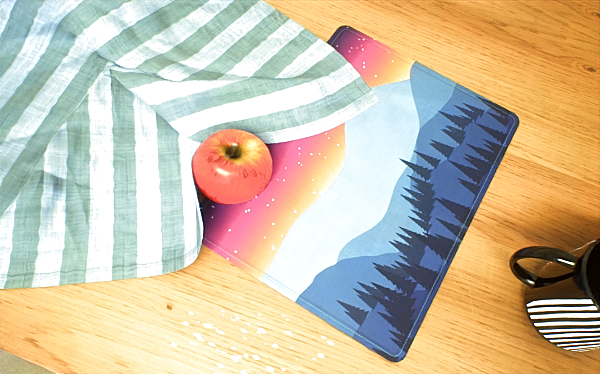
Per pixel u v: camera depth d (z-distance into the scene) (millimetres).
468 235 510
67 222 471
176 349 436
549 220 526
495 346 465
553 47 629
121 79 523
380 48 598
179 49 565
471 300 481
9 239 450
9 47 537
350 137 542
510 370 458
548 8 657
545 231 520
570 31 644
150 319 444
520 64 612
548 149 564
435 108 569
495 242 509
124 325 440
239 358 438
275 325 453
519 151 559
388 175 527
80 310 442
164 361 431
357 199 512
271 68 570
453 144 552
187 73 537
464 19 634
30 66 539
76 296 446
